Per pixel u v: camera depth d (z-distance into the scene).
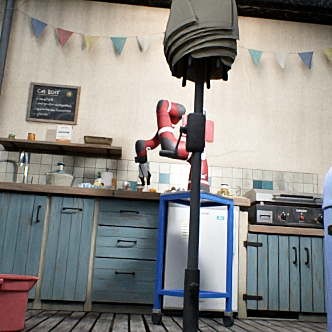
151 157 4.014
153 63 4.238
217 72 1.779
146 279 3.154
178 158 2.892
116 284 3.126
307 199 3.452
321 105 4.306
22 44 4.154
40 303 3.067
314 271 3.285
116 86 4.145
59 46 4.186
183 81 1.756
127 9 4.350
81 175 3.884
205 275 3.168
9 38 4.156
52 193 3.251
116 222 3.230
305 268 3.284
